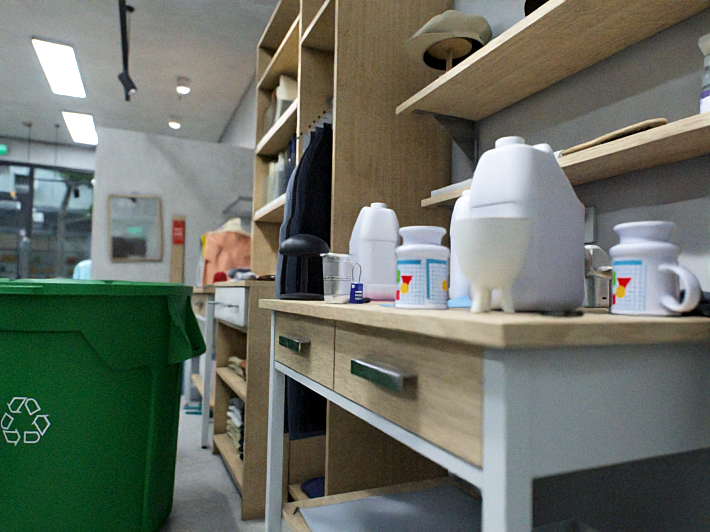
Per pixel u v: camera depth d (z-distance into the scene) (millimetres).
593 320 507
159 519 1684
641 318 582
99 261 4067
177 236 4304
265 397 1830
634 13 983
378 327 753
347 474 1518
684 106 996
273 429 1301
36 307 1418
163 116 6095
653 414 584
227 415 2441
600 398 549
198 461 2381
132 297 1530
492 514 499
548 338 475
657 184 1040
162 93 5380
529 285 690
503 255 607
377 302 1192
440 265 741
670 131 847
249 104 5113
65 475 1442
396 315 637
